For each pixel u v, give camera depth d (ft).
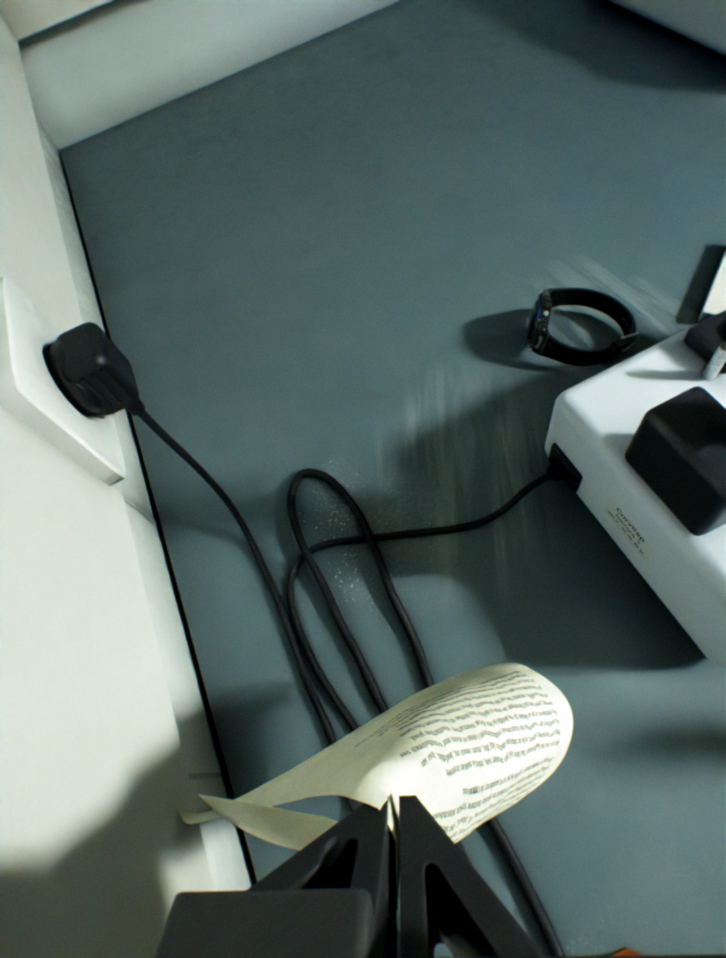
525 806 1.014
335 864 0.345
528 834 0.992
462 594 1.229
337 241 1.920
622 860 0.950
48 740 0.502
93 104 2.594
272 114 2.438
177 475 1.541
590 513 1.267
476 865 0.984
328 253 1.897
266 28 2.652
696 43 2.111
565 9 2.421
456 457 1.405
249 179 2.215
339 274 1.833
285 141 2.307
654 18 2.156
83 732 0.555
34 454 0.730
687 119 1.898
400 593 1.256
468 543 1.285
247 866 1.109
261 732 1.163
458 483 1.367
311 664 1.199
